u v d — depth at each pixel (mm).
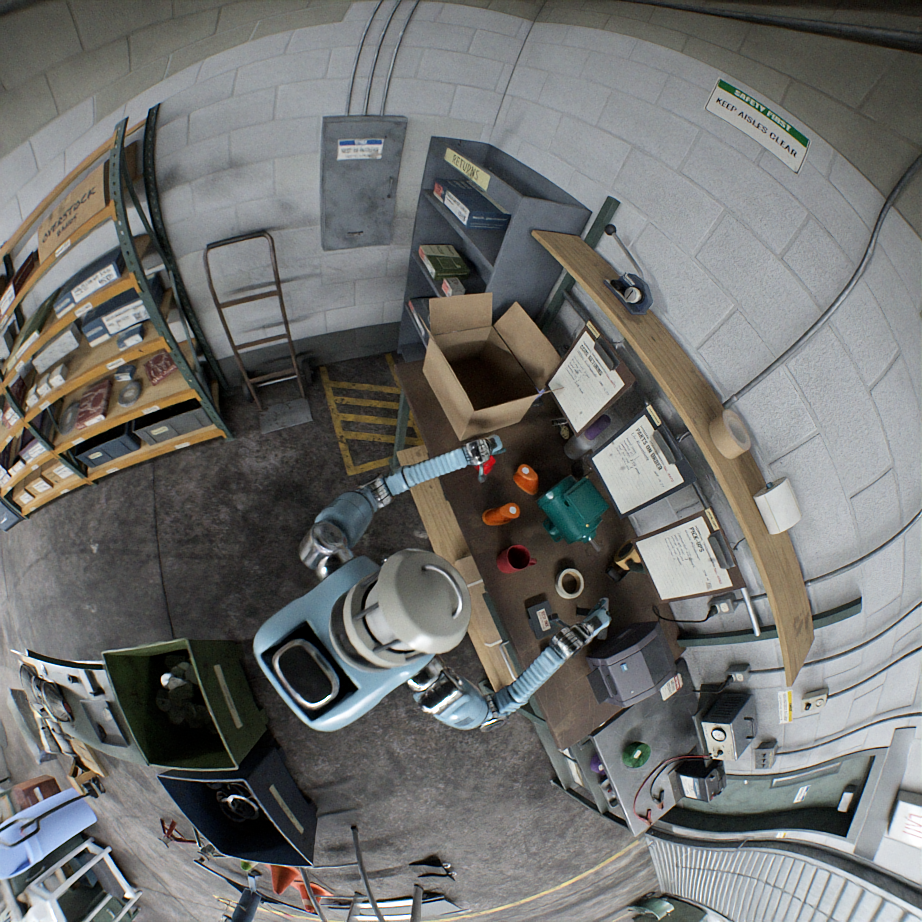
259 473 1876
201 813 562
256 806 798
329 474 1984
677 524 753
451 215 1261
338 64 604
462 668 1652
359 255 1653
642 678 810
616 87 543
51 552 1123
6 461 645
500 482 1194
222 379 1954
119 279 729
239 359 1595
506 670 1494
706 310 742
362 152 1027
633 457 848
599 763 1013
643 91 476
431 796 1259
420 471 954
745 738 611
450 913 555
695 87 289
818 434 521
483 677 1649
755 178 392
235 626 1464
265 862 435
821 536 534
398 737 1404
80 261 657
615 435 891
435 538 1733
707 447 646
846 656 344
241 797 779
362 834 1039
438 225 1622
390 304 2092
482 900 742
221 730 805
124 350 999
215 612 1462
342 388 2278
